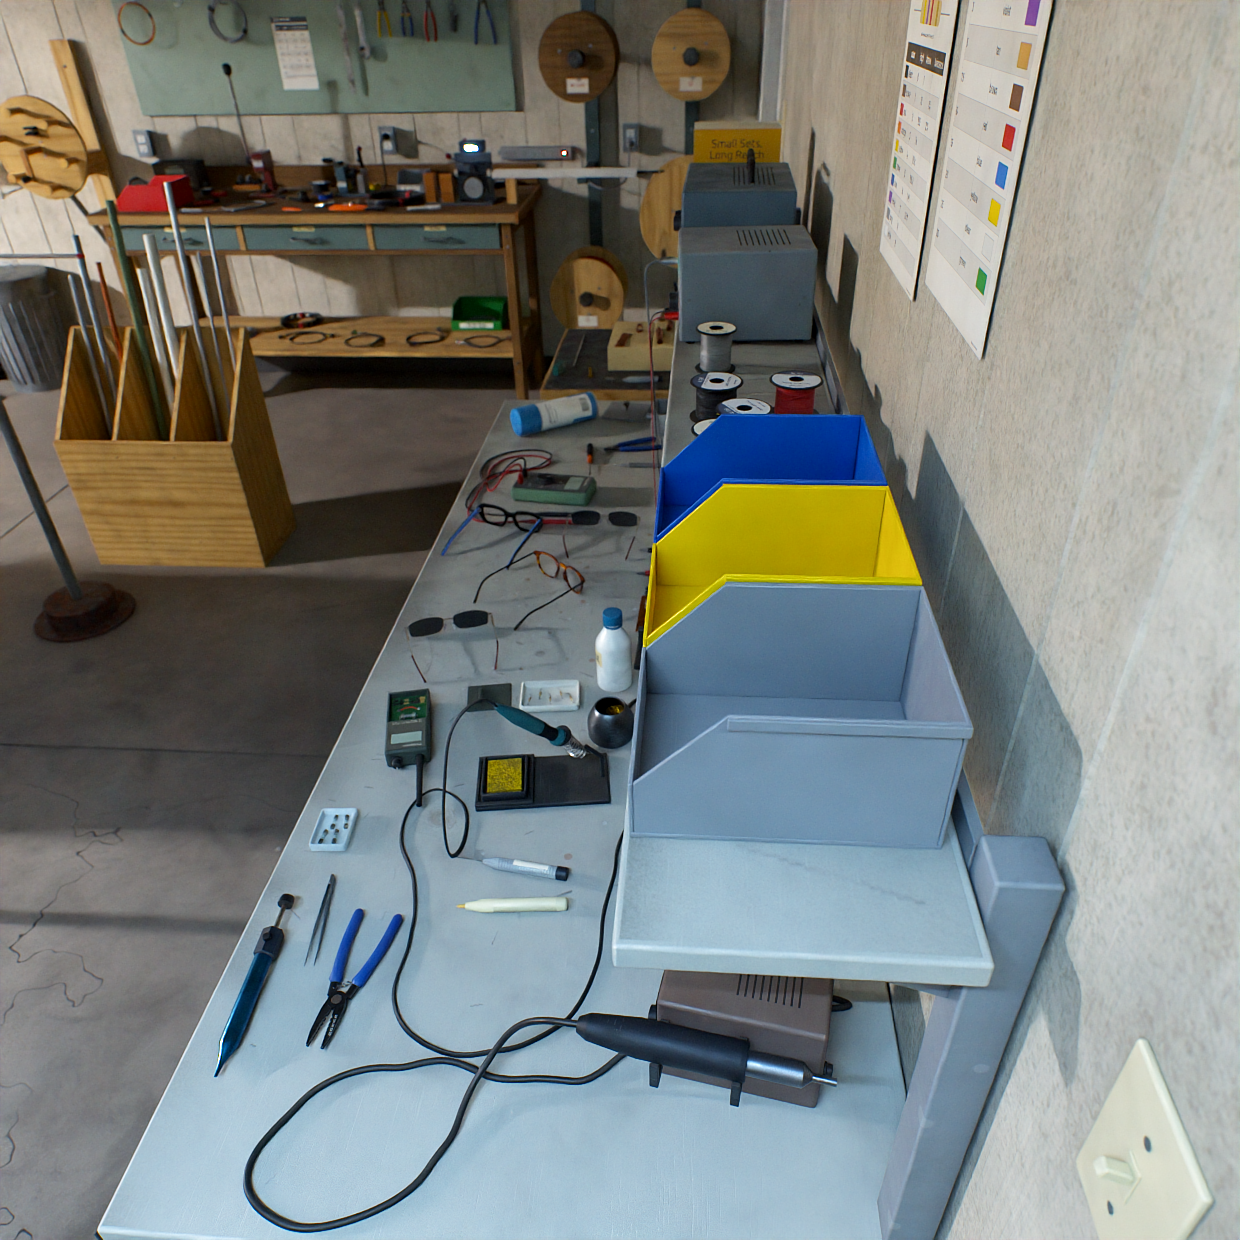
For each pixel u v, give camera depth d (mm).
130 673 2757
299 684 2698
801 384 1088
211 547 3213
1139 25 458
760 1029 800
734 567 794
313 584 3150
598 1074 880
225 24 4008
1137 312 456
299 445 4115
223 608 3038
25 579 3214
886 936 514
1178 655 406
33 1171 1594
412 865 1103
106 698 2662
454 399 4536
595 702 1268
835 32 1567
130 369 3086
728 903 534
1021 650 600
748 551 784
